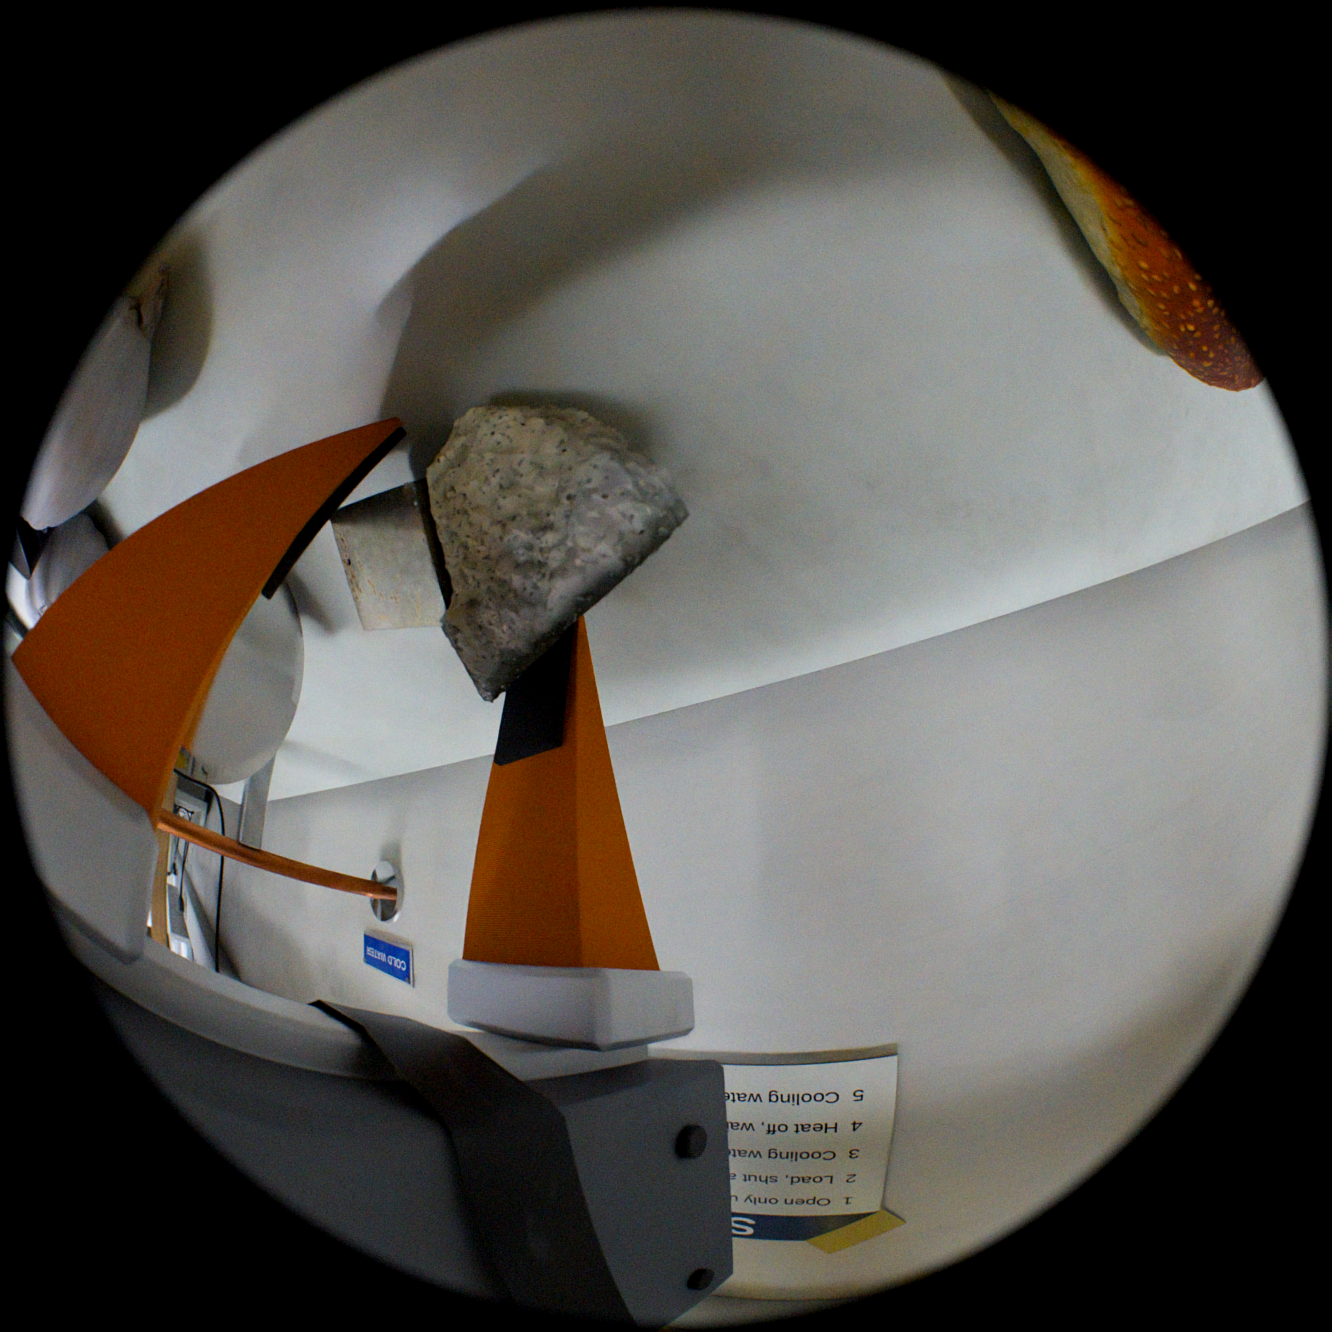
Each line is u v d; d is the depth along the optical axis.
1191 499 0.060
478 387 0.060
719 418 0.069
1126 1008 0.051
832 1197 0.063
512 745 0.078
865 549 0.097
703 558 0.100
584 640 0.091
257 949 0.331
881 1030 0.100
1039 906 0.093
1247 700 0.057
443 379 0.057
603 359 0.059
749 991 0.127
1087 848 0.091
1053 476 0.071
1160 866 0.069
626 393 0.064
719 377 0.062
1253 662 0.057
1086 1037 0.056
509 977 0.052
